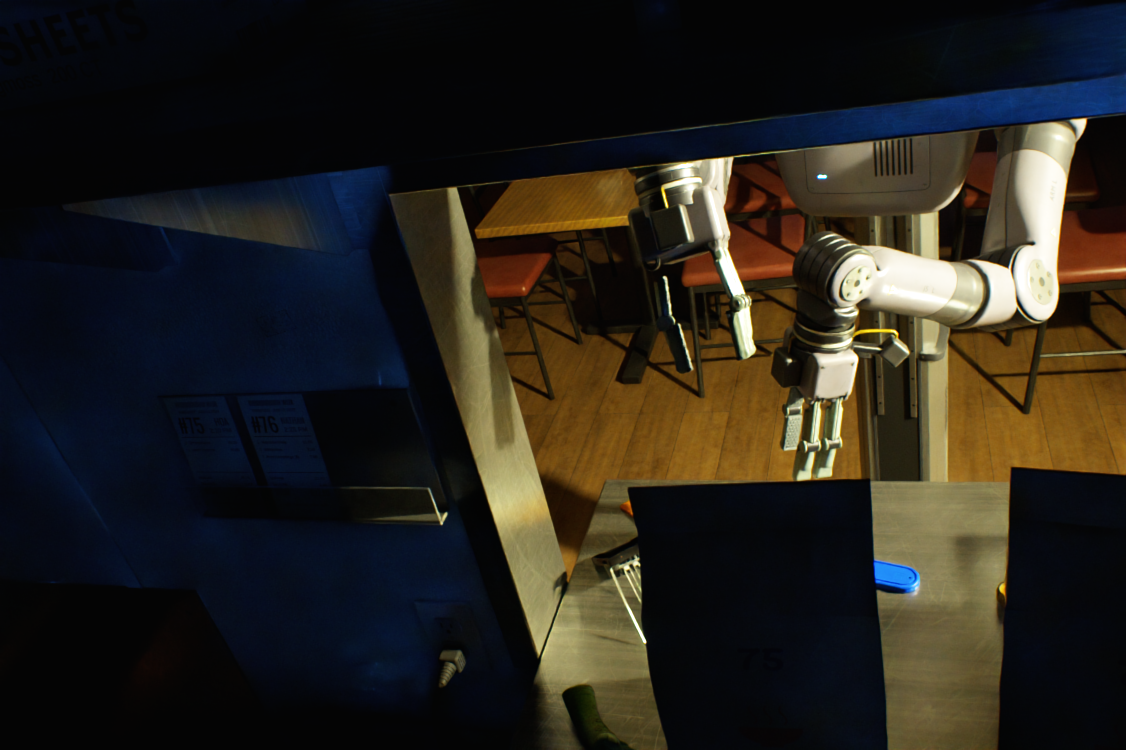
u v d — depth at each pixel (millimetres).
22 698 1511
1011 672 775
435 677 1180
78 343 1014
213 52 553
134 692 1402
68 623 1342
